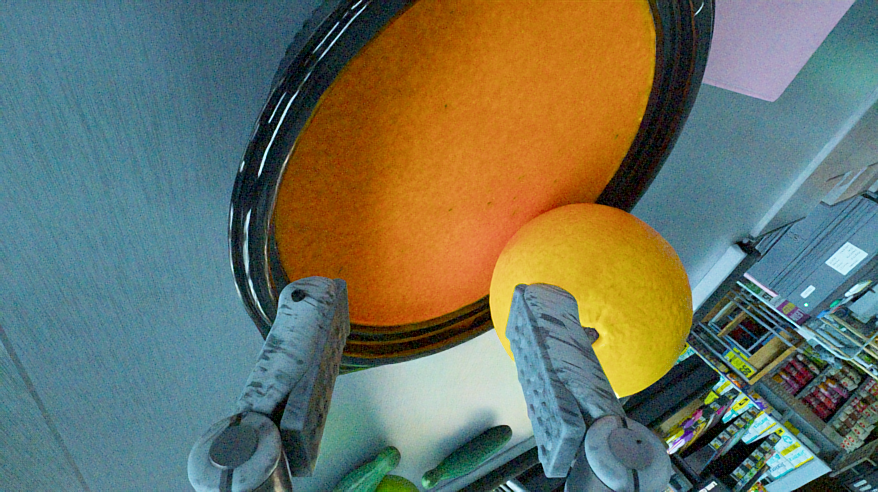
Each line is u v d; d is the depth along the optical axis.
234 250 0.103
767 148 0.437
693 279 0.640
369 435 0.380
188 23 0.121
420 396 0.383
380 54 0.100
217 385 0.228
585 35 0.130
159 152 0.139
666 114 0.173
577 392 0.070
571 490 0.068
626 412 2.078
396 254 0.156
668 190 0.374
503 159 0.150
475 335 0.209
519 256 0.155
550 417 0.070
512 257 0.159
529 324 0.084
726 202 0.482
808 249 1.480
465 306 0.213
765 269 1.598
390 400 0.355
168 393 0.213
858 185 0.801
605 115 0.163
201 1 0.119
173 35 0.121
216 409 0.241
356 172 0.121
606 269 0.135
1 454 0.200
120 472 0.233
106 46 0.115
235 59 0.133
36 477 0.221
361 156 0.118
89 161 0.130
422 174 0.135
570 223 0.152
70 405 0.186
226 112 0.141
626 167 0.193
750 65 0.296
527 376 0.085
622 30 0.137
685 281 0.145
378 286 0.165
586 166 0.182
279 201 0.114
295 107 0.084
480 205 0.162
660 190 0.365
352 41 0.080
